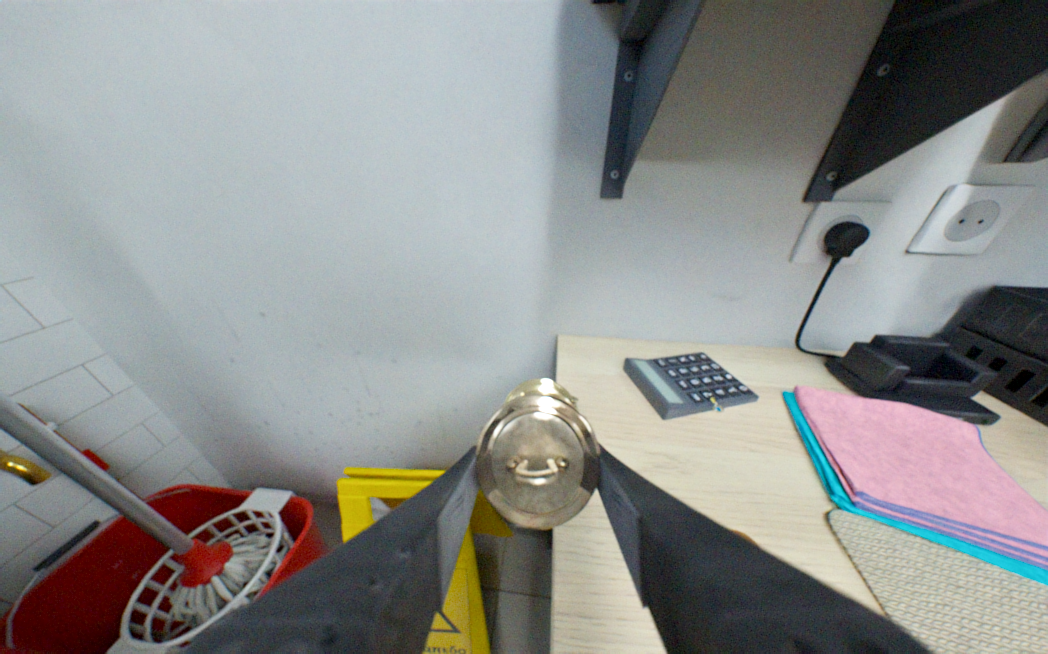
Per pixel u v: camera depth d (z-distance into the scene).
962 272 0.387
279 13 0.328
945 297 0.406
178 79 0.373
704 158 0.354
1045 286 0.384
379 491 0.418
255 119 0.387
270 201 0.443
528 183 0.390
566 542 0.232
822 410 0.338
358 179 0.412
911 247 0.373
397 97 0.357
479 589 0.467
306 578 0.056
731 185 0.365
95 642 0.616
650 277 0.438
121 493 0.447
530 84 0.336
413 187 0.409
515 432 0.116
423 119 0.365
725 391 0.365
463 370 0.578
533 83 0.335
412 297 0.503
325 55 0.343
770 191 0.364
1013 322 0.357
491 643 0.668
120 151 0.429
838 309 0.431
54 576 0.576
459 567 0.452
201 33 0.346
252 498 0.695
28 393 0.578
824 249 0.383
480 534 0.861
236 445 0.822
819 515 0.249
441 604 0.074
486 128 0.363
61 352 0.614
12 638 0.515
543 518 0.111
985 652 0.178
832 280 0.411
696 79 0.318
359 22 0.325
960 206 0.343
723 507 0.255
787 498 0.262
